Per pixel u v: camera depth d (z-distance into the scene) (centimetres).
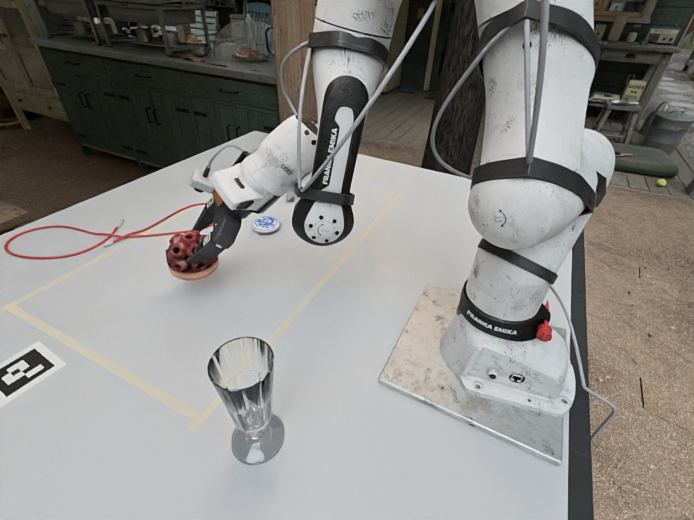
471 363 57.7
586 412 58.5
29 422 53.9
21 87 333.5
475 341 56.4
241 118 223.4
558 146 36.9
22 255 84.3
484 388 58.5
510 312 51.9
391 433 54.3
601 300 193.9
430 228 101.3
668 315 186.6
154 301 74.7
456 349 60.8
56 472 48.6
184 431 53.5
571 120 37.0
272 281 80.9
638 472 124.5
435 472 50.1
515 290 49.5
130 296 75.6
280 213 105.1
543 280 48.6
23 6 275.9
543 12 26.3
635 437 134.3
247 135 157.5
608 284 204.9
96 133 298.4
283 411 56.4
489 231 40.0
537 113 31.3
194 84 225.7
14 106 356.2
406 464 50.8
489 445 53.4
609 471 124.3
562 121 37.0
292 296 77.3
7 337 66.2
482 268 51.9
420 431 54.7
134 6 225.1
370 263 87.5
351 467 50.2
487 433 54.8
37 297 74.5
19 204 252.5
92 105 281.5
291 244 92.7
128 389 58.6
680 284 207.2
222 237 61.6
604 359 162.5
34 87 324.6
